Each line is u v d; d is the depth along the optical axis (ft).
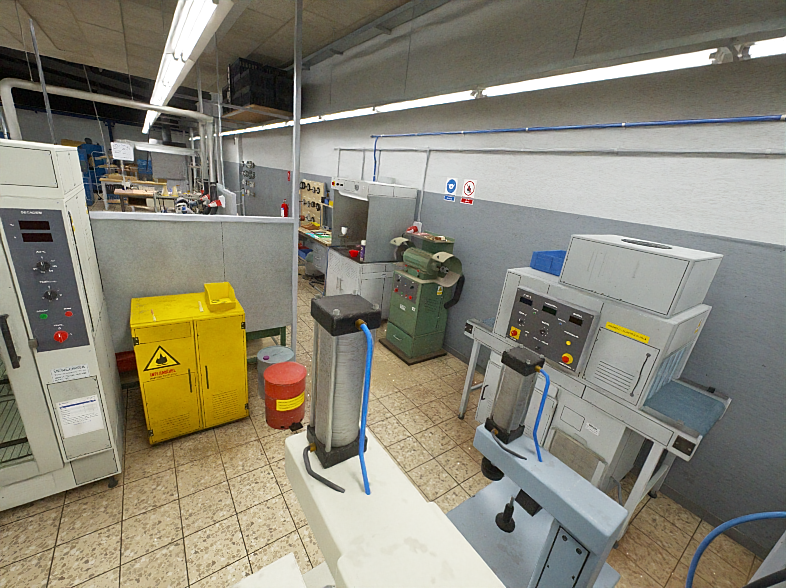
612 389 5.933
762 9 5.688
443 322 12.118
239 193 36.319
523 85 7.772
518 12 9.176
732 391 6.494
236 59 21.083
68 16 17.223
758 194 5.948
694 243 6.717
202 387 7.203
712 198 6.435
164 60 9.538
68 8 16.161
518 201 9.781
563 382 6.655
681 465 7.278
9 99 10.794
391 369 11.205
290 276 9.266
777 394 6.017
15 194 4.304
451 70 11.289
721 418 6.666
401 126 13.715
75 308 4.937
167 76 11.209
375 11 12.724
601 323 5.968
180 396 6.996
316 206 20.128
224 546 5.508
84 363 5.230
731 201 6.231
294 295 9.463
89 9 15.981
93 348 5.233
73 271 4.786
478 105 10.557
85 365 5.245
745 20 5.856
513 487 3.790
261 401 8.957
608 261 5.946
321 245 16.240
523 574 2.934
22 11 17.307
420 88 12.584
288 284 9.310
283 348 9.468
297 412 8.132
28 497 5.477
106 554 5.207
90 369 5.302
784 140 5.645
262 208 31.281
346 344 1.523
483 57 10.225
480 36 10.232
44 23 18.735
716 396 6.339
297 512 6.193
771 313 5.973
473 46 10.476
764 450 6.225
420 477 7.242
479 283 11.281
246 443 7.568
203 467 6.858
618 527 1.987
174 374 6.782
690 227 6.741
